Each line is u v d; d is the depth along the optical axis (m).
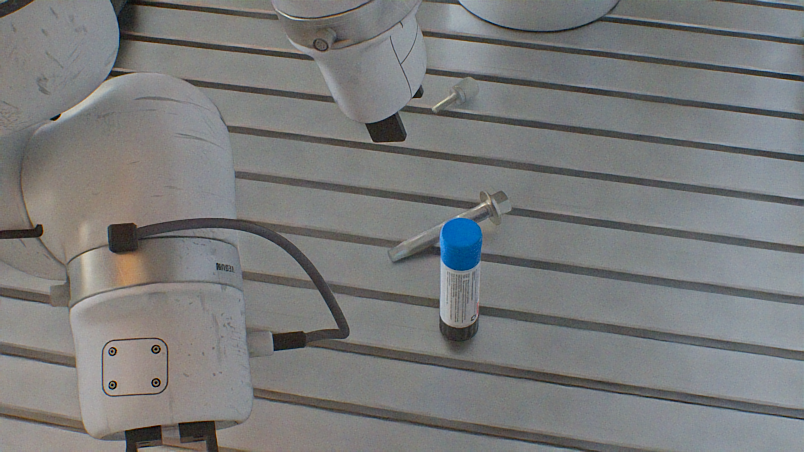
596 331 0.863
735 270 0.882
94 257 0.535
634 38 1.061
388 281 0.883
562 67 1.037
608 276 0.892
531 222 0.918
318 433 0.797
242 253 0.904
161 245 0.533
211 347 0.540
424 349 0.841
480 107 1.005
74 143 0.554
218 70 1.044
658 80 1.024
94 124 0.551
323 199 0.939
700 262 0.888
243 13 1.104
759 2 1.098
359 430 0.798
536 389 0.816
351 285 0.882
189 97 0.566
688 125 0.986
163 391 0.527
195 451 0.803
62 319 0.865
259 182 0.953
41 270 0.583
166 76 0.569
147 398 0.526
